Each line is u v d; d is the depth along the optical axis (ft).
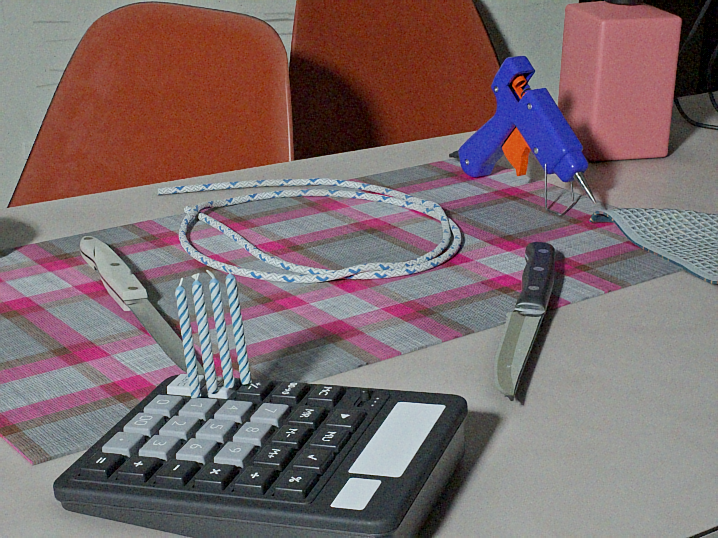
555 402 2.654
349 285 3.164
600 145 4.116
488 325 2.973
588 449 2.484
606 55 4.022
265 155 4.652
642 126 4.134
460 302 3.088
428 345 2.876
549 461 2.439
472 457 2.445
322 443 2.248
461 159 3.951
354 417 2.328
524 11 6.552
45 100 5.682
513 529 2.229
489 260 3.337
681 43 17.828
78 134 5.043
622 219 3.524
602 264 3.332
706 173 4.065
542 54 6.674
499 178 3.948
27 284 3.118
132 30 4.961
